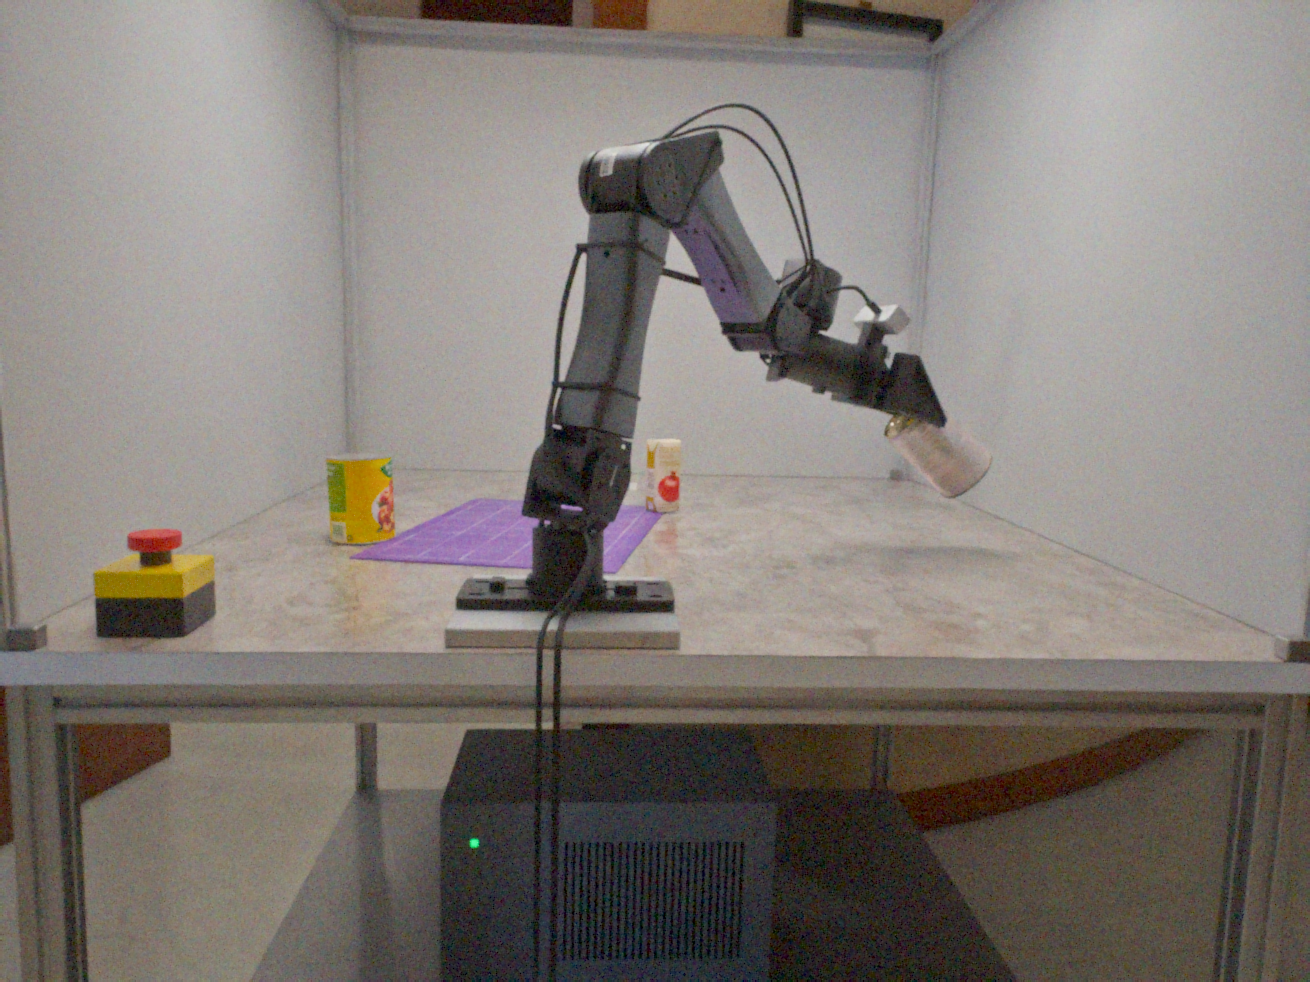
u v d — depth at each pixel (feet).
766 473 6.336
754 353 6.217
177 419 3.647
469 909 4.292
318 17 5.377
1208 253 3.324
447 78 5.874
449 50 5.851
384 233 5.983
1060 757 8.213
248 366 4.366
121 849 7.041
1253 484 3.074
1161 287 3.590
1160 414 3.578
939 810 7.606
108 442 3.145
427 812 6.047
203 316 3.870
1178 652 2.778
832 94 6.012
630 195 2.861
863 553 4.003
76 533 2.965
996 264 5.068
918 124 6.067
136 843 7.125
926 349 6.114
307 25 5.181
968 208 5.471
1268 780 2.809
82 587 3.005
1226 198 3.239
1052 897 6.731
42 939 2.701
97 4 3.060
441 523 4.366
